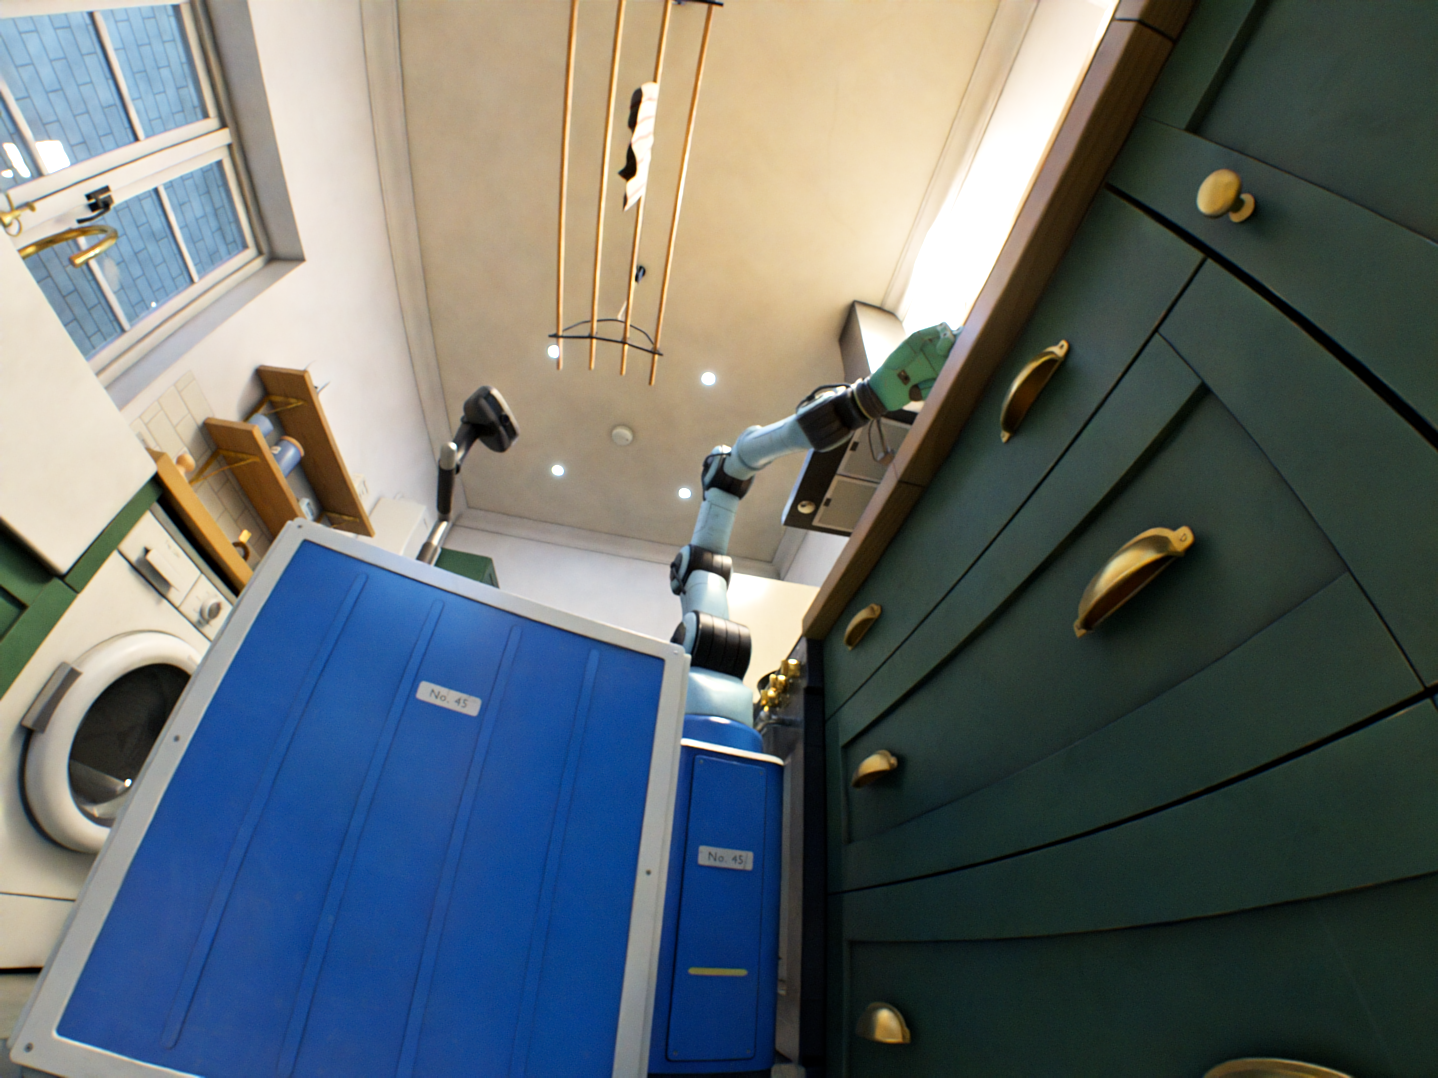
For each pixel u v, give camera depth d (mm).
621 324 2582
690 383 2839
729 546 3867
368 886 336
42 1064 158
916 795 538
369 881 338
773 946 579
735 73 1691
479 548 3638
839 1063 491
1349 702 157
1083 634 341
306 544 469
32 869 485
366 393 2275
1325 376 186
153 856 264
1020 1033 286
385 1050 270
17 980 421
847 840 675
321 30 1245
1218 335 254
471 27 1530
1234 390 242
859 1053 475
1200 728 232
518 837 416
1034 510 430
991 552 487
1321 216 183
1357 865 134
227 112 1157
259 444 1368
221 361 1336
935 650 558
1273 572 214
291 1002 260
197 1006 227
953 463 592
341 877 328
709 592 1034
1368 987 117
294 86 1245
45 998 178
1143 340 318
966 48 1531
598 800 468
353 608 460
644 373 2803
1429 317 136
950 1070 335
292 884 308
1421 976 103
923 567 625
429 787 406
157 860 264
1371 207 161
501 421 1077
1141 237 320
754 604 2391
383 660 448
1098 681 330
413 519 2557
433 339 2653
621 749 509
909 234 2134
